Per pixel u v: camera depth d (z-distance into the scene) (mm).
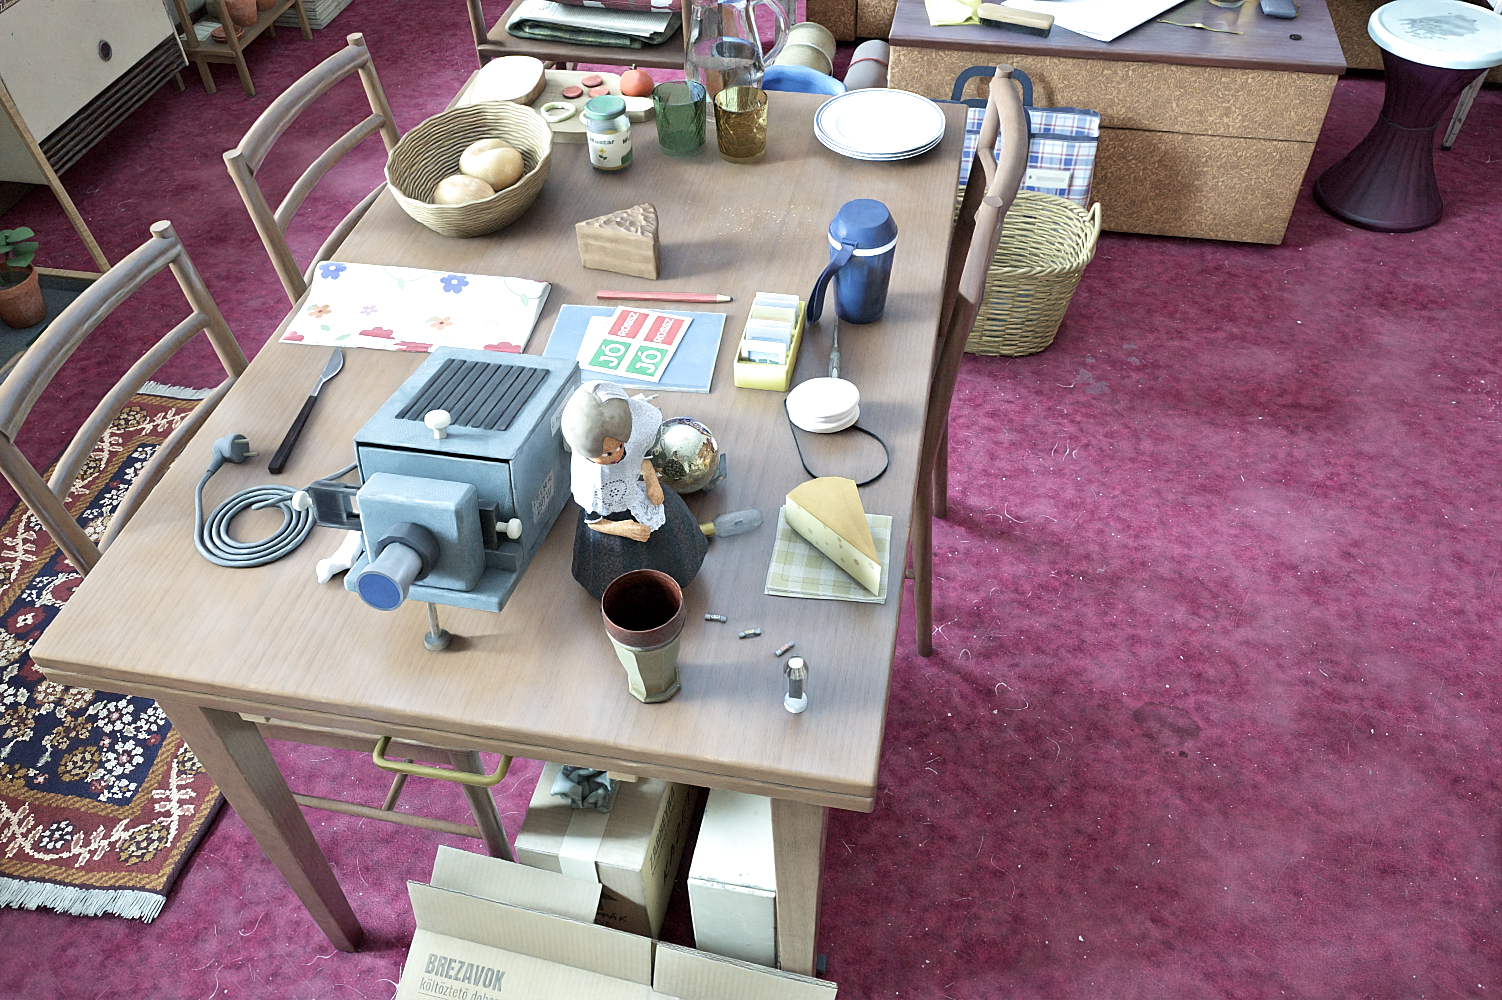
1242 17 2642
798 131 1764
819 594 1135
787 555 1171
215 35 3443
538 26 2793
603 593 1088
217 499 1245
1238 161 2680
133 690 1119
